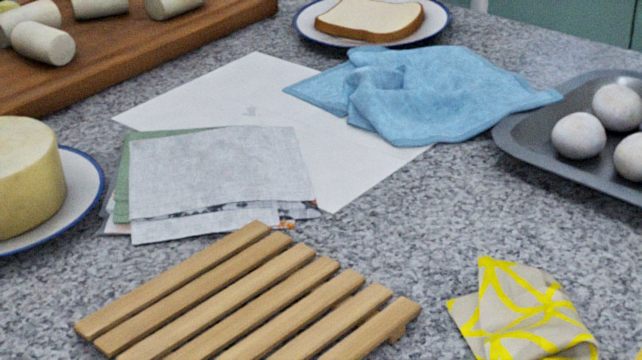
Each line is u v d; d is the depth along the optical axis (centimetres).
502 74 93.6
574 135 76.5
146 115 90.4
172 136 81.9
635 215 70.6
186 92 94.7
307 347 57.1
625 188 70.0
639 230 68.8
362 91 84.1
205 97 93.4
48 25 103.4
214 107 91.2
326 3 112.4
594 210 71.5
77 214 72.2
